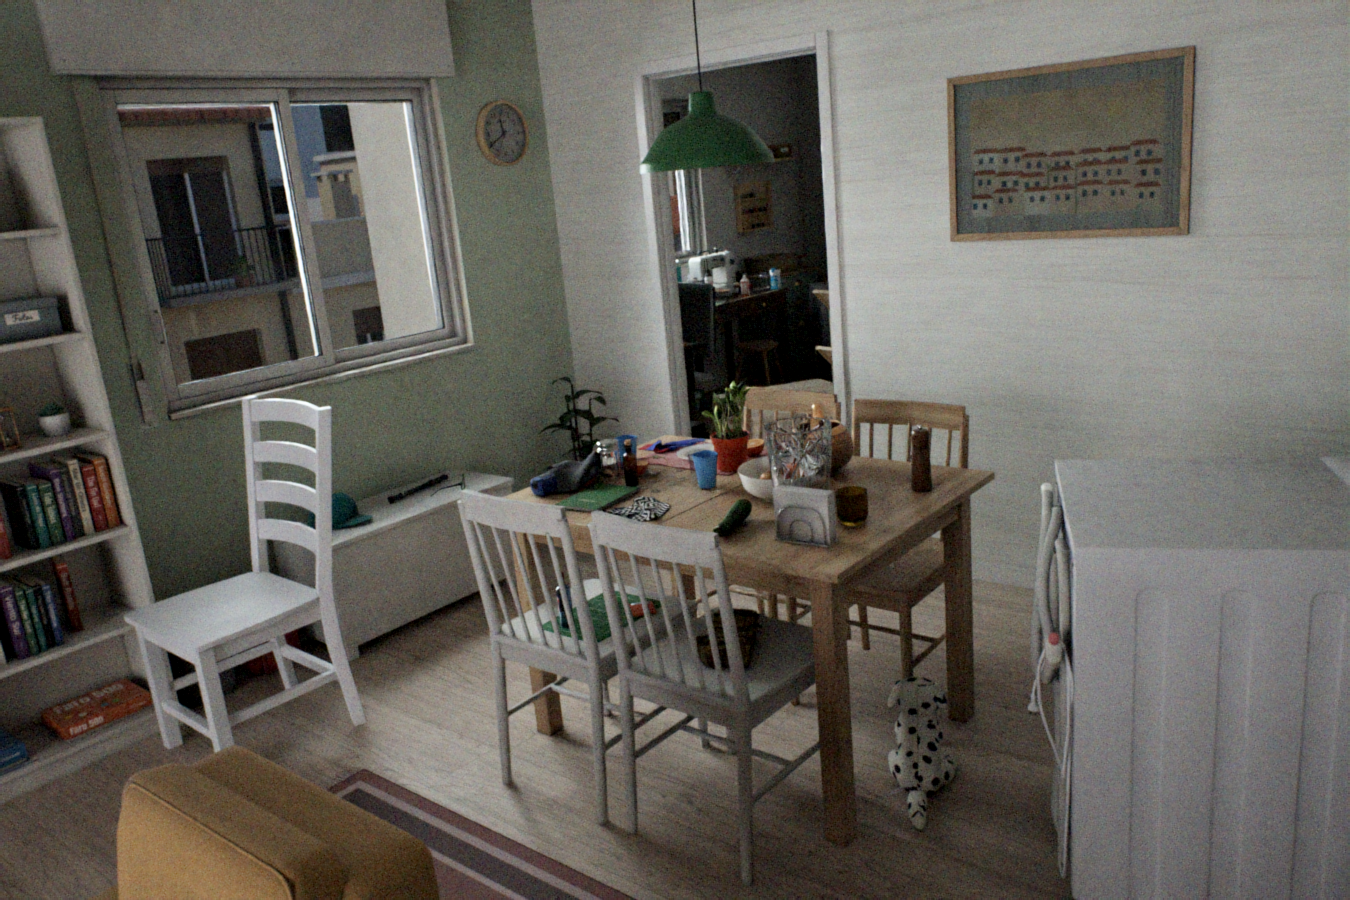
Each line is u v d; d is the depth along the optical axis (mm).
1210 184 3290
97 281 3526
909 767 2800
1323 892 2110
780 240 8609
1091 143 3468
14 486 3172
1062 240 3617
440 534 4192
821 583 2456
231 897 1367
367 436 4392
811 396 3594
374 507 4216
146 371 3677
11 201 3274
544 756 3166
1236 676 2041
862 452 4341
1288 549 1952
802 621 3920
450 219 4661
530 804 2929
